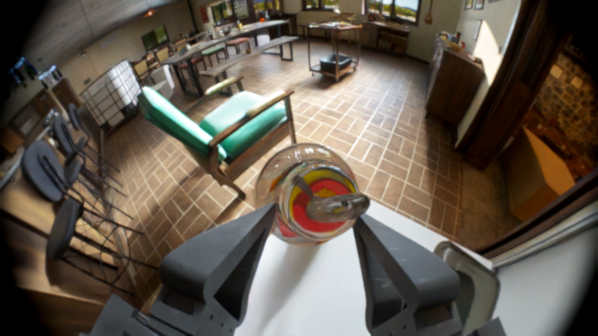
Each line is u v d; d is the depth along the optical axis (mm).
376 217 415
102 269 617
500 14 491
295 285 332
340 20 3458
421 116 1831
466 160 1347
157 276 894
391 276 56
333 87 2250
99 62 3255
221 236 66
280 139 1323
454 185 1232
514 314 110
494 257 427
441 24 2265
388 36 3268
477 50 1119
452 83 1284
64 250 284
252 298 314
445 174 1310
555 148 937
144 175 1505
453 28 2141
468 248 889
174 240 1083
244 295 71
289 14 3835
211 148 868
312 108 1946
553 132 887
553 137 917
